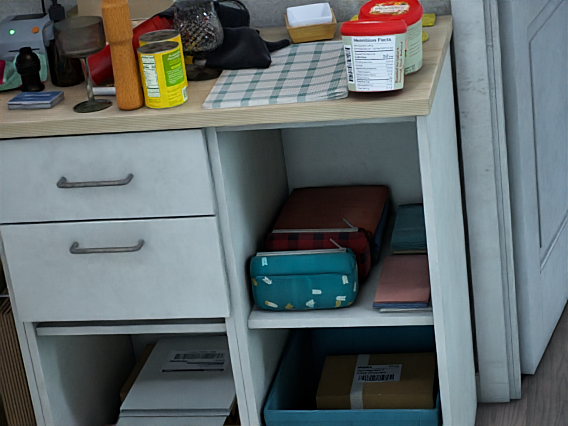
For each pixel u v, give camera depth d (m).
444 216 2.557
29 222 2.538
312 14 2.771
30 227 2.531
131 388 2.963
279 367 2.789
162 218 2.477
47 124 2.431
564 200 3.424
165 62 2.379
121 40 2.368
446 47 2.618
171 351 3.101
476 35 2.774
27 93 2.548
